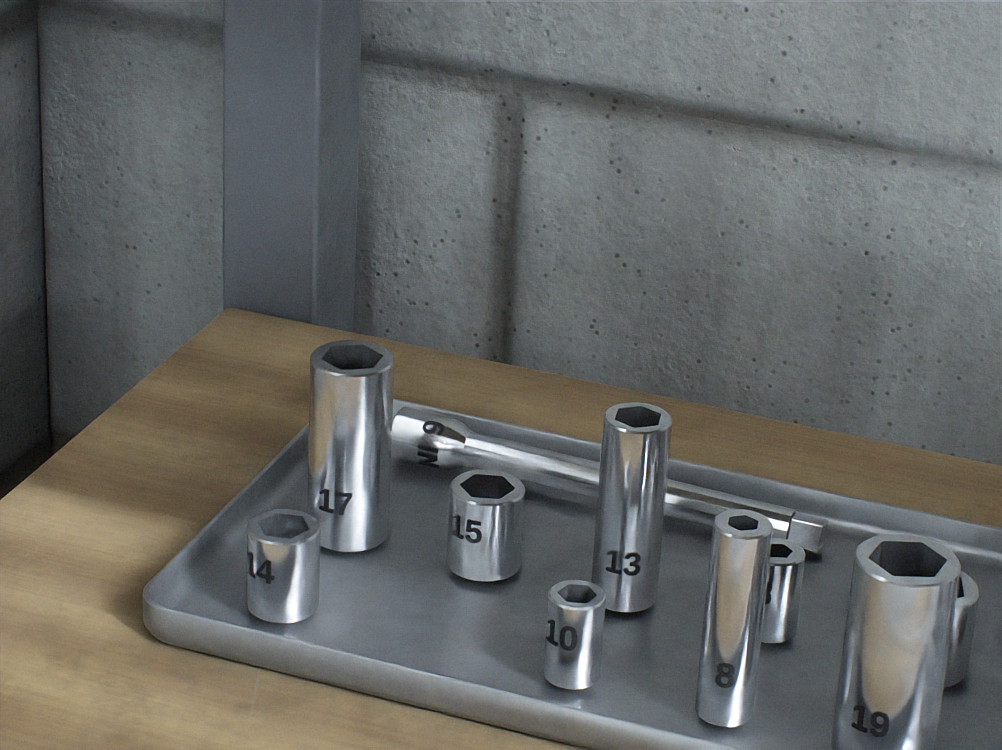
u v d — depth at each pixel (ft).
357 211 3.493
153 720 2.438
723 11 3.195
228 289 3.297
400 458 2.888
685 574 2.719
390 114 3.417
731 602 2.391
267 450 2.937
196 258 3.615
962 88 3.126
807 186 3.249
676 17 3.220
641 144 3.306
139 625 2.588
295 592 2.566
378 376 2.634
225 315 3.258
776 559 2.558
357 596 2.647
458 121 3.386
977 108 3.130
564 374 3.481
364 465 2.671
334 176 3.237
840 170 3.225
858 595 2.334
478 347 3.512
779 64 3.196
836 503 2.815
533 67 3.316
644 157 3.312
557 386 3.122
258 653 2.512
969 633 2.521
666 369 3.423
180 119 3.534
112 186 3.616
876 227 3.238
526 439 2.922
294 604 2.572
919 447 3.339
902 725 2.361
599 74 3.287
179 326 3.671
